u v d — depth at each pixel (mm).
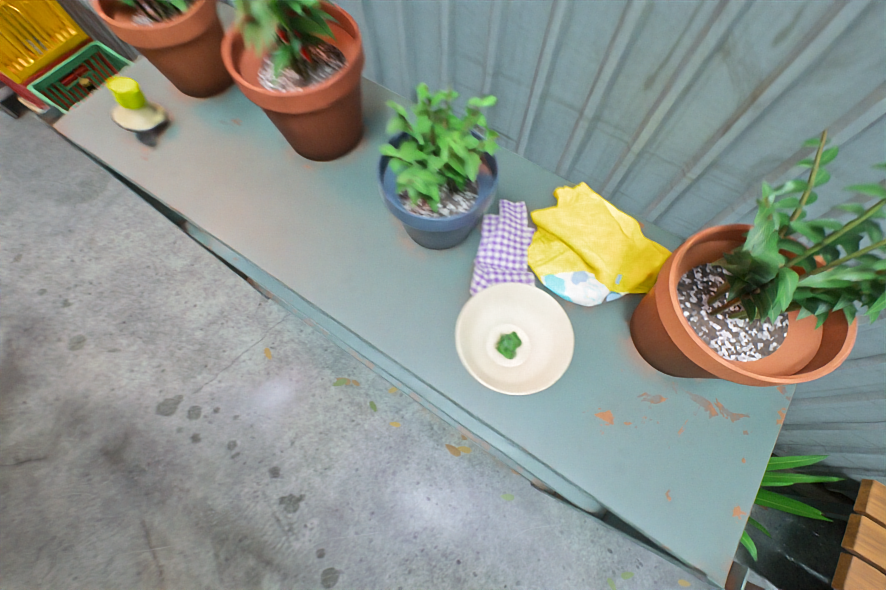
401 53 702
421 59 701
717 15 410
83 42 1457
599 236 572
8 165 1713
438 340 543
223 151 666
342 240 601
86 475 1275
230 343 1418
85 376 1387
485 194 514
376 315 557
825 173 322
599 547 1173
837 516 967
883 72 382
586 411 505
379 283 575
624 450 488
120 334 1438
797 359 403
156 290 1497
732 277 372
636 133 570
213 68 663
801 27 390
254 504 1233
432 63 693
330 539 1195
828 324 407
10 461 1296
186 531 1212
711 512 463
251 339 1421
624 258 556
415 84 760
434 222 471
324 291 572
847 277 289
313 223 613
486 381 469
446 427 1302
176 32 582
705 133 518
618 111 563
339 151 636
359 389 1351
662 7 438
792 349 413
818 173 321
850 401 765
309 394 1349
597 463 483
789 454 1097
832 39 376
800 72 408
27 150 1740
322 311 565
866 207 474
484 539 1186
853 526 805
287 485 1250
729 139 496
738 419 499
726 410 503
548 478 787
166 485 1258
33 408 1353
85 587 1170
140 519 1227
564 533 1187
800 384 824
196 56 630
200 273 1519
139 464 1282
